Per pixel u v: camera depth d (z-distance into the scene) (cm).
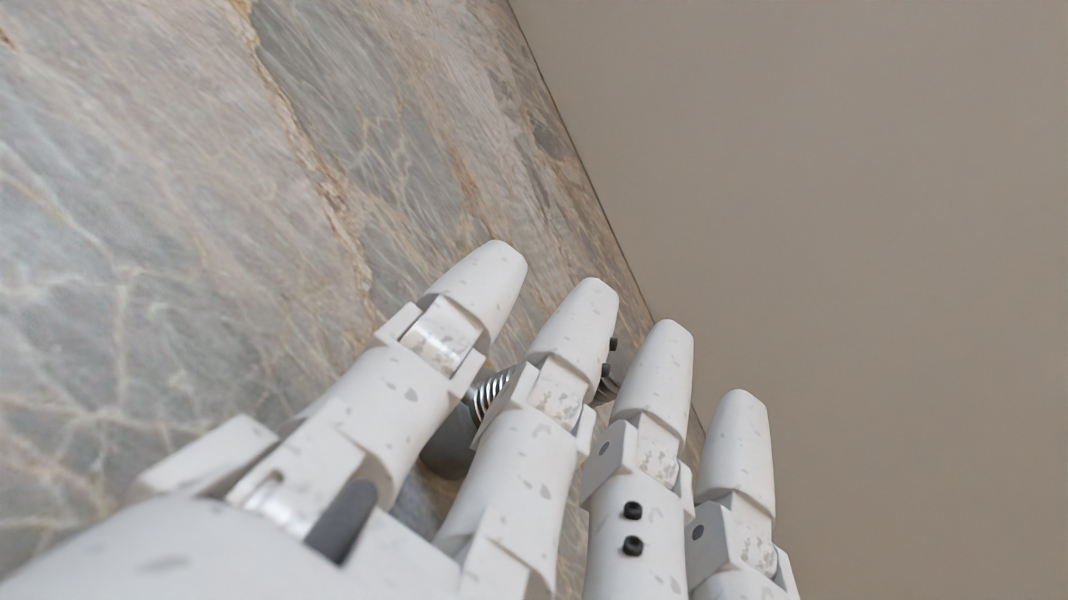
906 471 30.6
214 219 14.5
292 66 19.4
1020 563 28.4
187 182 14.3
